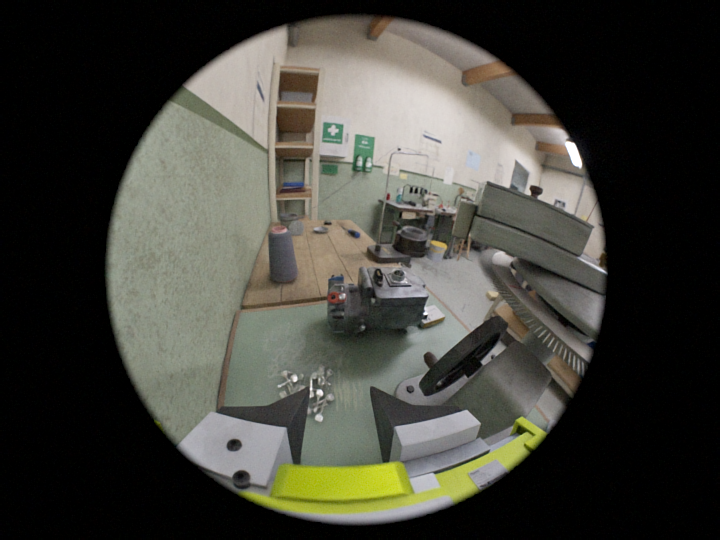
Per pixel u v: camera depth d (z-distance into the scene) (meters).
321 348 0.341
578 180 2.346
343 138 1.715
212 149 0.258
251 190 0.621
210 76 0.163
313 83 0.902
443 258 2.677
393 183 2.335
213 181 0.287
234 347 0.304
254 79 0.411
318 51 1.147
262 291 0.503
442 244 2.504
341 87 1.476
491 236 0.160
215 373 0.234
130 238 0.094
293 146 0.971
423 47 1.298
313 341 0.354
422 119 1.934
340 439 0.196
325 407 0.238
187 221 0.205
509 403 0.086
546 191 3.388
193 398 0.152
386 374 0.301
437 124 2.021
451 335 0.392
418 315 0.346
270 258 0.509
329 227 1.105
